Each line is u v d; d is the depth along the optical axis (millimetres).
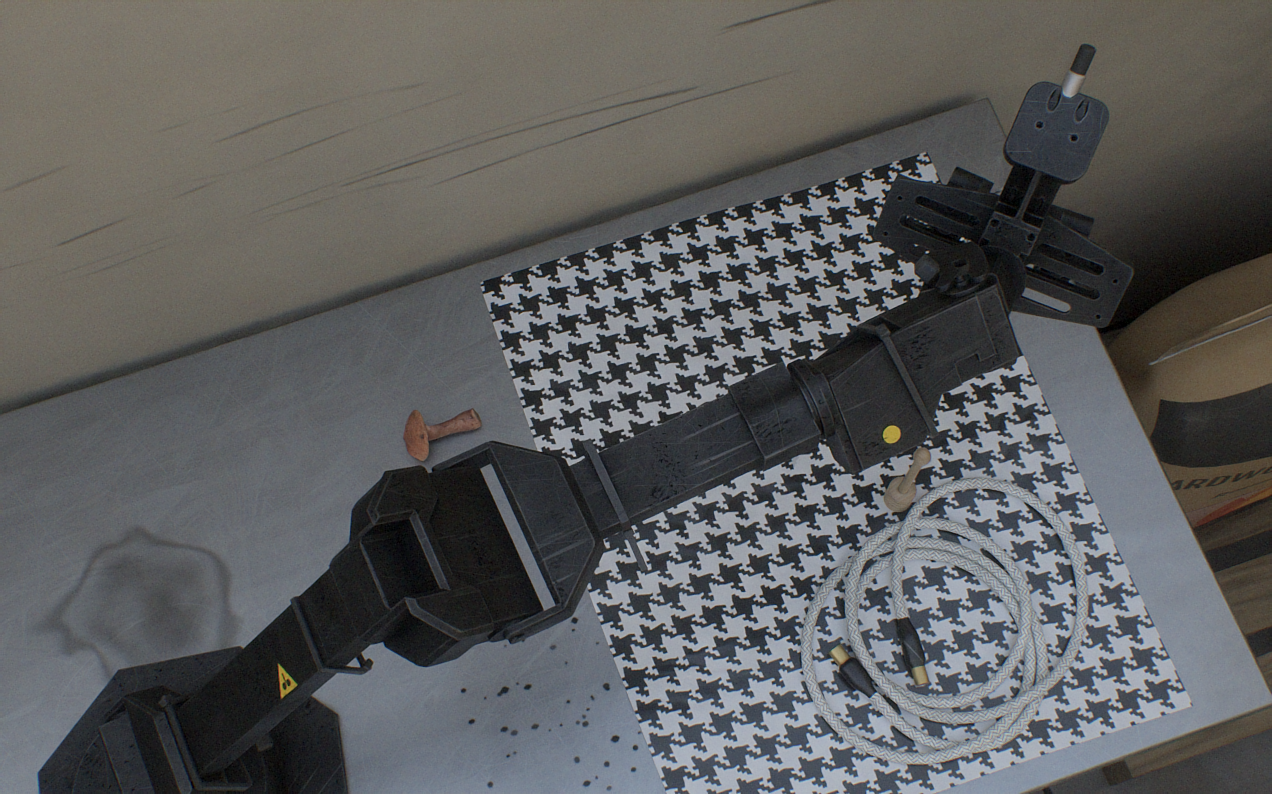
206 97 1009
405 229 1256
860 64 1265
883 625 1233
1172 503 1264
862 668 1211
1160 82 1503
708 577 1243
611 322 1305
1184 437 1625
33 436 1275
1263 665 1990
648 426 1279
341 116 1079
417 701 1215
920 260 959
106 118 994
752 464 921
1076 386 1292
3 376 1255
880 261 1322
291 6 954
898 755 1195
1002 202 992
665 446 919
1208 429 1616
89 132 1001
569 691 1218
